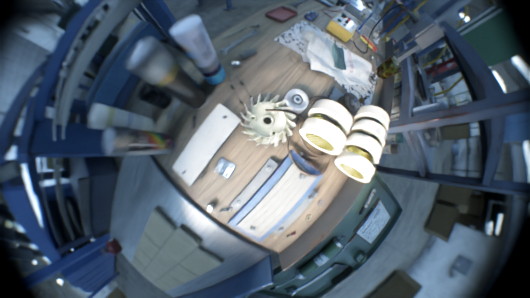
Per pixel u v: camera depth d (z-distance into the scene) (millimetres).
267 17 355
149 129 282
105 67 681
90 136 595
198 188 282
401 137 381
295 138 297
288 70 320
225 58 326
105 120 125
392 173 423
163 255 238
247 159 291
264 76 317
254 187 272
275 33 340
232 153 293
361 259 244
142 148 178
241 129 300
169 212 288
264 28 344
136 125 225
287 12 359
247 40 335
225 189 282
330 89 313
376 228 309
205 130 280
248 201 267
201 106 300
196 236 273
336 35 338
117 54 693
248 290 154
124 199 284
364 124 221
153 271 208
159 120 304
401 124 232
